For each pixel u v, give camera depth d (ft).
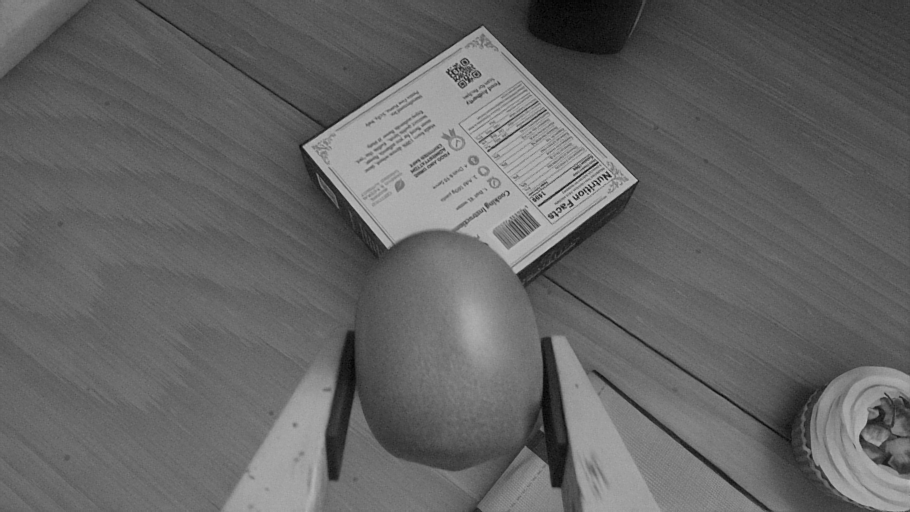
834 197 1.412
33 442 1.235
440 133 1.315
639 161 1.436
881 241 1.379
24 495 1.205
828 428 1.121
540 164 1.294
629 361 1.293
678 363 1.293
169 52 1.520
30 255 1.356
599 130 1.461
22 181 1.410
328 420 0.454
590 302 1.332
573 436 0.443
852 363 1.295
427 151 1.301
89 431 1.242
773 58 1.526
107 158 1.430
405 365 0.442
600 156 1.300
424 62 1.516
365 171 1.286
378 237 1.241
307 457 0.422
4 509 1.196
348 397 0.498
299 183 1.413
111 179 1.413
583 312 1.325
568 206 1.265
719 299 1.336
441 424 0.439
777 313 1.327
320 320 1.315
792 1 1.579
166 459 1.227
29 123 1.456
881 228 1.389
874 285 1.348
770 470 1.228
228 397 1.265
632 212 1.397
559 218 1.256
